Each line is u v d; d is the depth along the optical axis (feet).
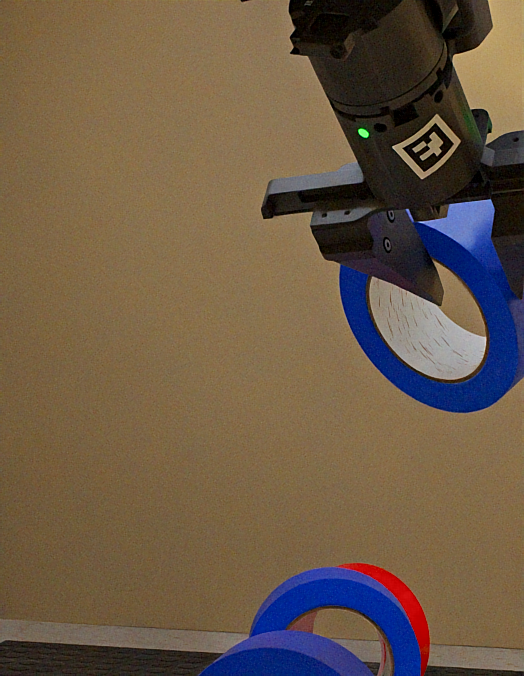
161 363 4.602
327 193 2.350
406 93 2.033
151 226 4.606
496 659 4.262
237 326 4.559
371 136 2.097
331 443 4.509
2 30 4.690
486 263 2.425
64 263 4.656
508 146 2.246
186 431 4.588
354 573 3.286
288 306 4.531
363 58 1.979
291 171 4.528
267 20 4.540
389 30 1.957
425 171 2.137
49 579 4.667
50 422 4.665
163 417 4.601
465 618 4.439
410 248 2.413
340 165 4.502
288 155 4.530
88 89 4.641
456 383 2.607
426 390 2.666
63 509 4.658
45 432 4.668
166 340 4.599
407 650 3.175
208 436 4.576
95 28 4.636
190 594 4.587
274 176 4.538
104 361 4.634
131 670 3.960
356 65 1.990
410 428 4.467
